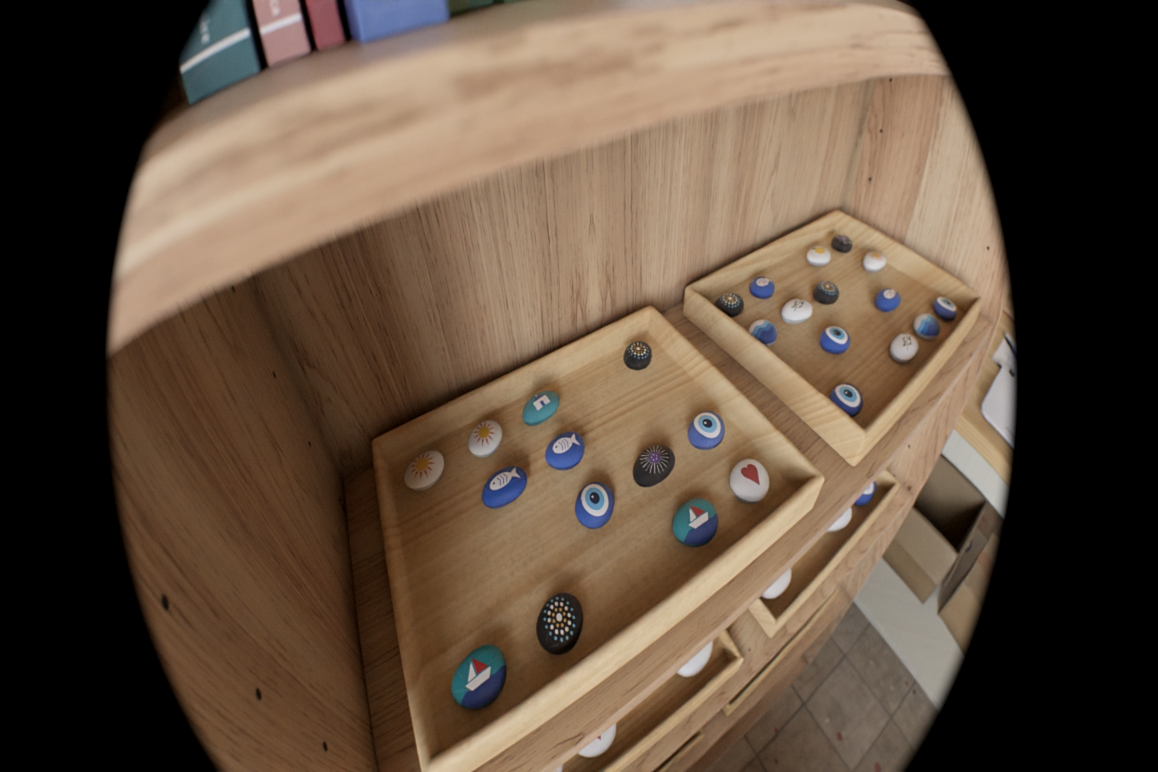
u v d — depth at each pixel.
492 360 0.458
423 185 0.067
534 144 0.073
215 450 0.190
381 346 0.387
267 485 0.241
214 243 0.055
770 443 0.373
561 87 0.071
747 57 0.087
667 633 0.300
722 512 0.353
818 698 1.088
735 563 0.305
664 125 0.431
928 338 0.458
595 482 0.370
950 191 0.497
